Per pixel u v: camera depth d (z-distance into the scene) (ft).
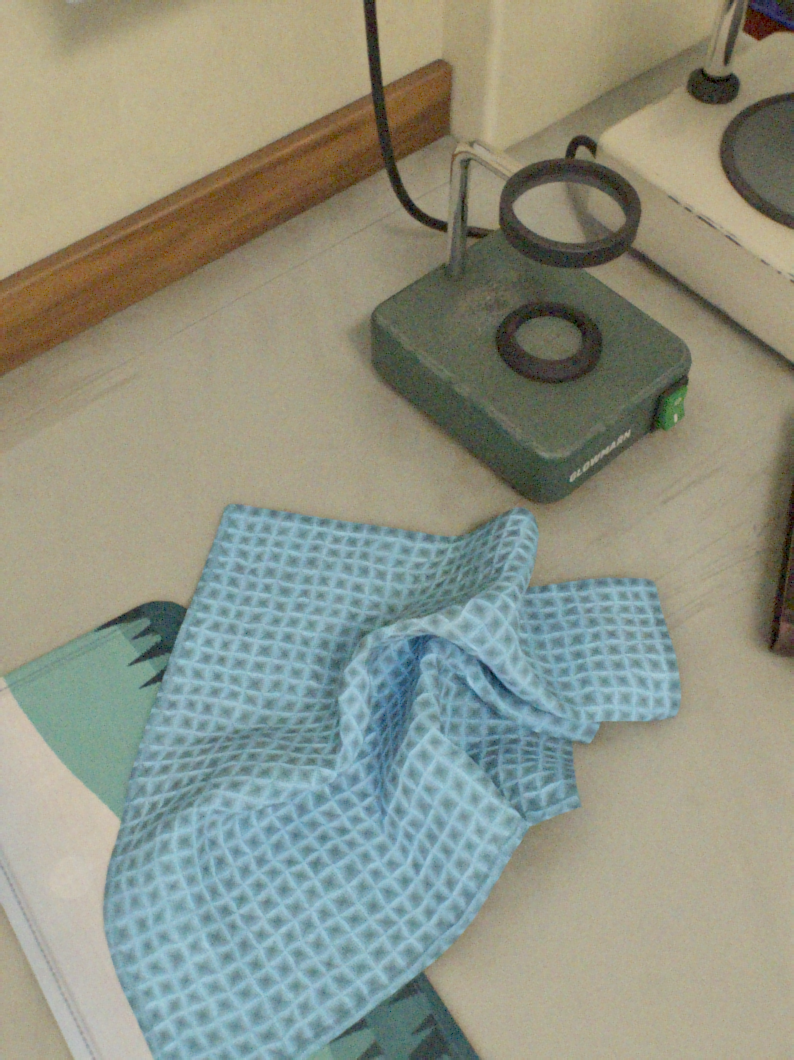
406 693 1.670
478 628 1.566
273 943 1.514
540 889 1.574
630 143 2.141
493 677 1.710
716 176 2.091
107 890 1.539
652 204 2.124
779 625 1.791
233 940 1.509
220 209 2.171
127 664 1.751
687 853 1.603
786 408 2.053
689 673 1.759
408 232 2.300
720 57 2.153
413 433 2.015
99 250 2.042
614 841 1.612
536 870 1.588
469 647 1.570
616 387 1.886
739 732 1.705
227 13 1.953
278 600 1.813
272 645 1.765
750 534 1.902
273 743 1.614
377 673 1.719
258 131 2.171
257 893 1.551
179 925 1.496
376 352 2.018
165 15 1.876
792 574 1.760
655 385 1.892
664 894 1.571
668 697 1.694
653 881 1.581
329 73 2.194
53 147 1.898
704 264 2.103
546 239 1.653
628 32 2.477
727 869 1.591
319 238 2.289
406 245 2.279
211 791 1.536
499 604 1.588
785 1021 1.480
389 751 1.608
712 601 1.830
